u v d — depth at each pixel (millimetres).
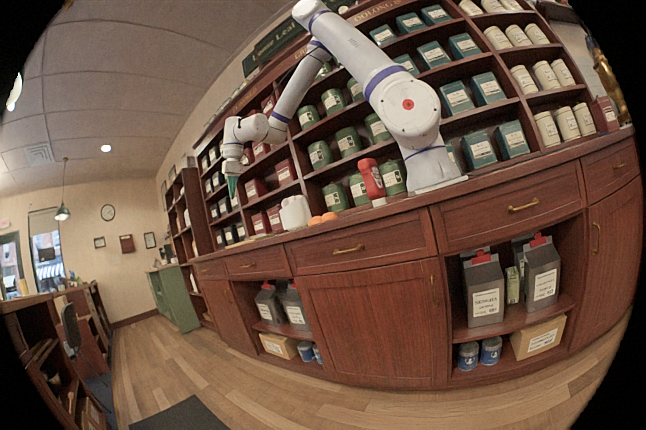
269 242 874
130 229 2857
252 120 723
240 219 1758
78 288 1042
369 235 660
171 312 2262
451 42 573
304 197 1026
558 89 287
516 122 502
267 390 908
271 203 1512
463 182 450
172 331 2009
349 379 775
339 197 1043
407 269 594
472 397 435
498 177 389
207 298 1477
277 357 1108
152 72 1254
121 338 1677
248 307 1245
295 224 975
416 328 595
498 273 511
